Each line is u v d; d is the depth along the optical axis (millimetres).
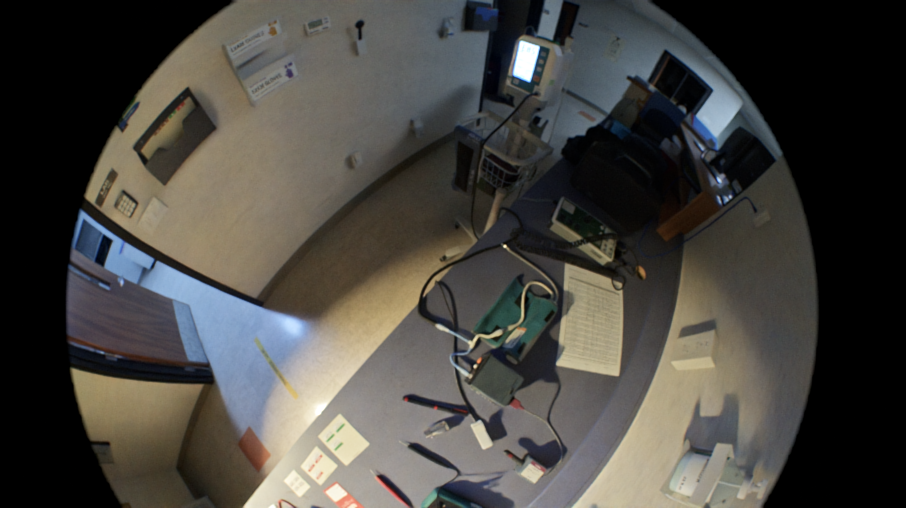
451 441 440
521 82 403
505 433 444
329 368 1334
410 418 452
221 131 432
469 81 1292
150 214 315
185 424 994
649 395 357
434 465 425
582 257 552
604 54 1222
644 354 437
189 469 949
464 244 1553
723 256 261
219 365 1295
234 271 1033
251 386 1274
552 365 481
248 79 307
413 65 874
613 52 1064
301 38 313
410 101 1155
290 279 1481
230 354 1324
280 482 389
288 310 1423
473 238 1490
